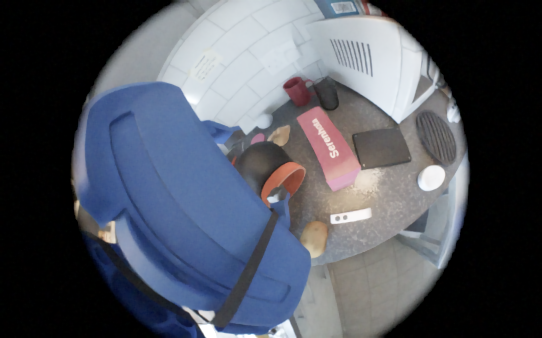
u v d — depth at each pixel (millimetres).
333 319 256
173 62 143
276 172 209
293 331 108
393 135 148
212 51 175
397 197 135
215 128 72
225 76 275
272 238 59
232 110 410
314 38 150
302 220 268
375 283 376
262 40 184
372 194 178
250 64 260
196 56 168
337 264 726
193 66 194
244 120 473
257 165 224
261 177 219
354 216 167
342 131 257
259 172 222
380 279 365
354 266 614
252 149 238
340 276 647
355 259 641
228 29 121
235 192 55
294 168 210
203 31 97
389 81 86
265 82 338
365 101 217
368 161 187
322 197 254
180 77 204
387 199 151
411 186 112
